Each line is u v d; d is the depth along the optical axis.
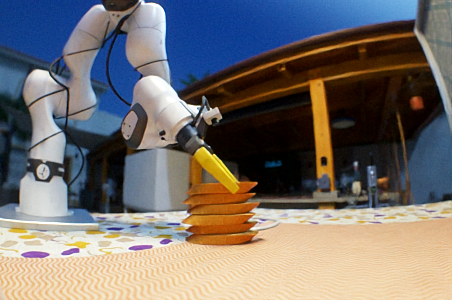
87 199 4.815
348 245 0.298
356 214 0.651
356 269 0.196
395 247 0.245
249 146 5.545
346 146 4.696
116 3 0.271
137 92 0.352
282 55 1.720
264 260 0.255
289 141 5.459
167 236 0.363
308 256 0.264
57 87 0.273
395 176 4.043
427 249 0.202
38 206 0.216
